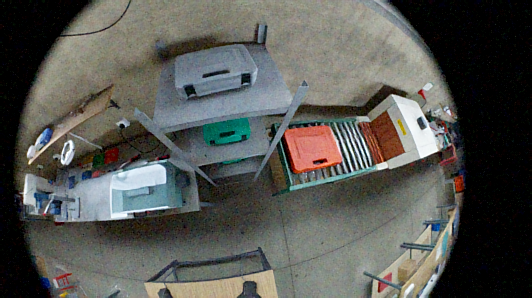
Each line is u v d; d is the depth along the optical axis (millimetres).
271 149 794
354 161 1025
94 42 282
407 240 1480
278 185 1533
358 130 1101
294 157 930
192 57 422
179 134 1076
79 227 1574
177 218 1677
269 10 388
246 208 1711
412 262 1032
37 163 707
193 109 433
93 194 949
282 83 463
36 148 429
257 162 1277
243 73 402
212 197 1744
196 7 339
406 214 1611
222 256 1568
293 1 333
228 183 1666
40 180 809
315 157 931
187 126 440
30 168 670
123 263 1489
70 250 1435
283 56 655
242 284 908
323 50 596
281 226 1654
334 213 1679
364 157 1032
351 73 756
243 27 470
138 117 329
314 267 1509
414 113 735
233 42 545
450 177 1758
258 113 445
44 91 270
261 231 1642
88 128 769
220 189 1769
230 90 452
